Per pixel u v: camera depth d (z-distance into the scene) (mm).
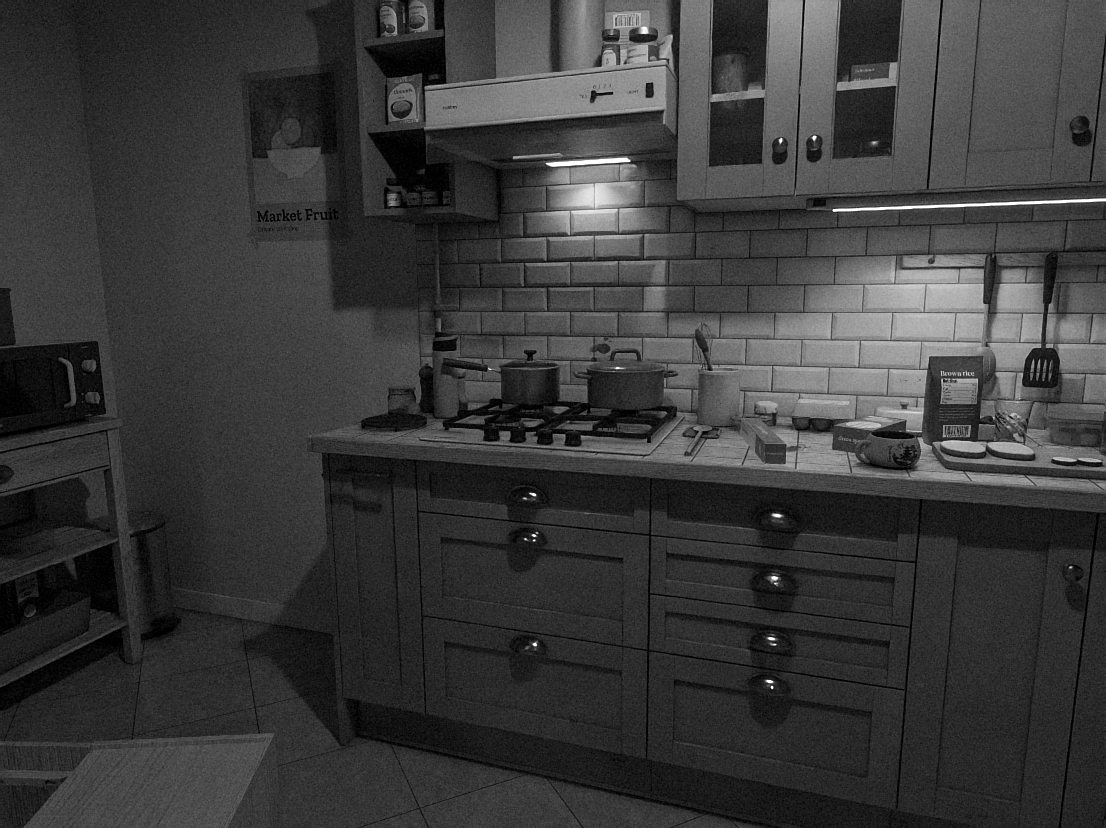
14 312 2558
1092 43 1475
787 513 1567
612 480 1696
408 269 2426
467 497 1837
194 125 2611
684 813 1814
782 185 1706
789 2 1640
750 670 1661
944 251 1902
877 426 1685
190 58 2571
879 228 1943
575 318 2255
